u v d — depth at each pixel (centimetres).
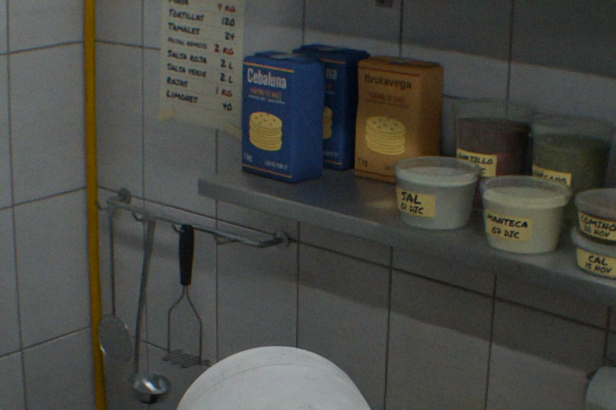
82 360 259.5
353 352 216.2
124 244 247.8
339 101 188.8
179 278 239.9
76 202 246.8
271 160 185.4
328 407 72.8
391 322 208.9
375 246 206.6
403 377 210.5
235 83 216.3
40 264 243.8
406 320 206.7
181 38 221.8
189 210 233.0
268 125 183.8
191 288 238.4
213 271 233.2
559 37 173.9
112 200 238.4
